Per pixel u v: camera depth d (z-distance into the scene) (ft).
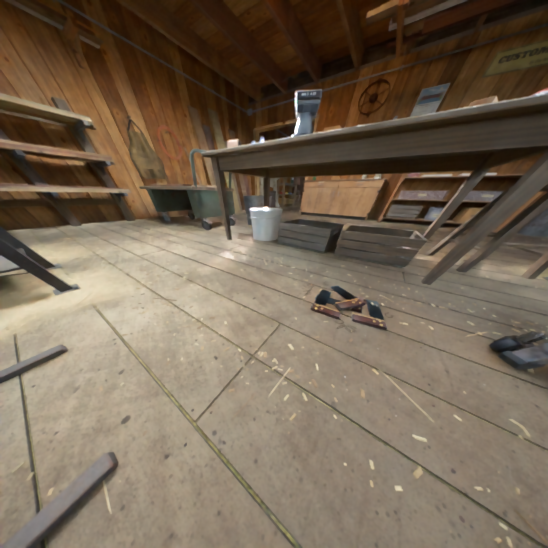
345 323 1.858
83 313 1.912
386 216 9.052
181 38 6.202
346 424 1.035
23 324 1.728
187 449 0.919
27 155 5.233
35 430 0.978
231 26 5.828
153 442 0.942
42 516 0.687
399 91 7.076
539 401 1.179
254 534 0.694
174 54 6.897
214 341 1.591
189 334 1.663
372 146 2.139
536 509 0.766
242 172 4.310
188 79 7.609
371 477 0.842
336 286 2.569
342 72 7.624
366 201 8.995
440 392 1.219
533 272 2.928
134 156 7.134
